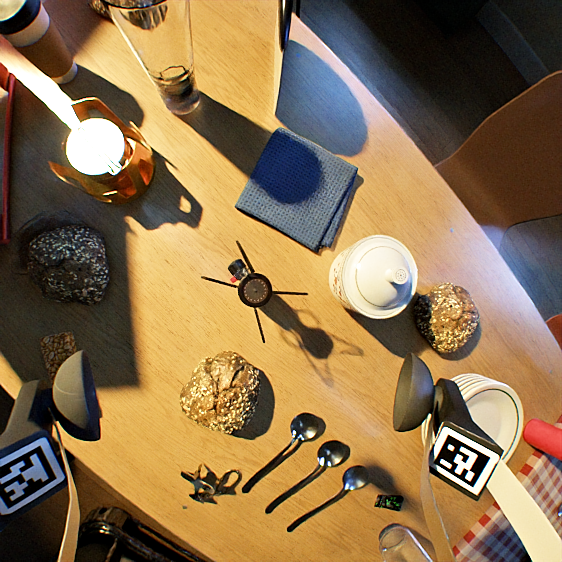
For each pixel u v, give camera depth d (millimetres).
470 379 336
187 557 1020
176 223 314
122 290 307
